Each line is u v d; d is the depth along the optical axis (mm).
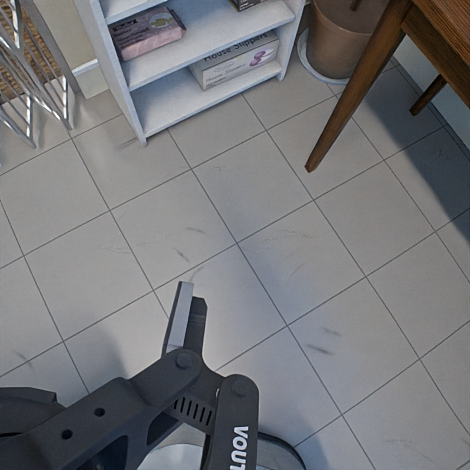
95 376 1041
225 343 1082
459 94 570
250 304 1114
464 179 1259
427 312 1133
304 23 1398
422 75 1307
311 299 1127
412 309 1133
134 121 1075
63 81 1200
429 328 1120
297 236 1176
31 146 1161
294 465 828
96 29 769
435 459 1024
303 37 1352
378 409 1053
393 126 1297
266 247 1162
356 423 1041
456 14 496
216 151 1239
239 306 1111
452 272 1170
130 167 1209
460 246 1194
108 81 1147
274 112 1287
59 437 78
